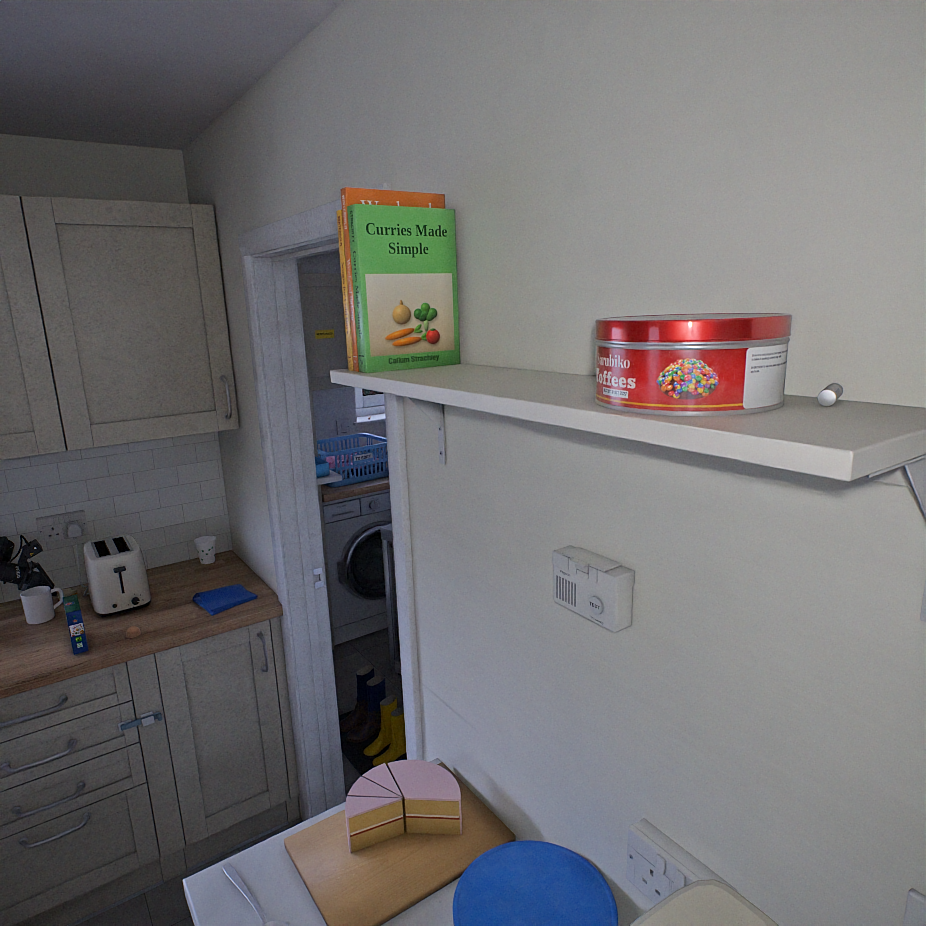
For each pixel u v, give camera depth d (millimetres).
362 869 1113
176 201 2311
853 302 579
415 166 1112
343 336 3644
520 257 931
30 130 1983
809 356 619
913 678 590
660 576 815
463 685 1270
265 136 1641
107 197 2193
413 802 1170
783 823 727
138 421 2066
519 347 965
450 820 1172
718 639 758
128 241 1969
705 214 683
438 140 1046
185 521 2519
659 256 738
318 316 3543
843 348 593
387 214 952
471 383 812
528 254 916
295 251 1716
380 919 1028
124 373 2026
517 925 920
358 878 1096
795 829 716
